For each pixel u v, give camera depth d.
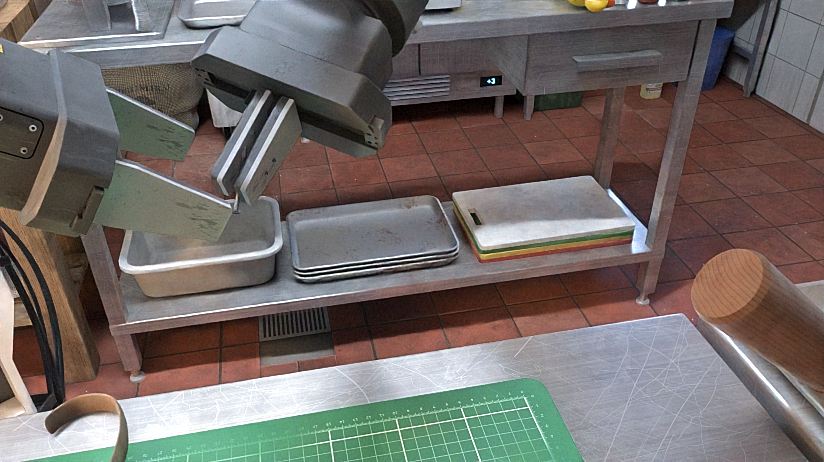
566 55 1.551
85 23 1.417
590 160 2.817
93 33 1.360
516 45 1.606
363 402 0.536
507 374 0.558
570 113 3.213
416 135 3.042
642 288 2.001
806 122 3.071
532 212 1.990
